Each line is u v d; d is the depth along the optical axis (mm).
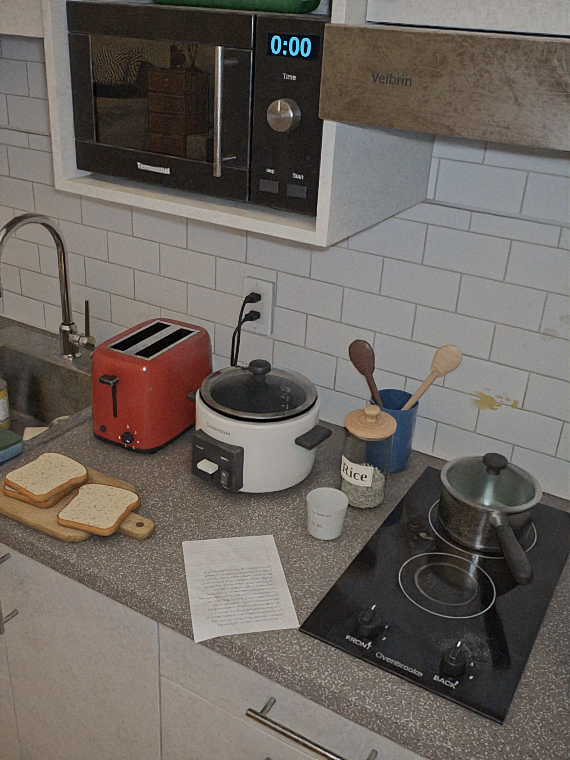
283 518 1294
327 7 1303
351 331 1500
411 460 1486
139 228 1677
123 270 1747
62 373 1780
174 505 1310
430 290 1385
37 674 1417
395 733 945
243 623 1069
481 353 1380
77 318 1882
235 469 1289
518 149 1221
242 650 1036
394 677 999
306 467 1364
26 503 1264
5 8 1230
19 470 1304
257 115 1036
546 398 1349
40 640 1367
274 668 1016
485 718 949
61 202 1767
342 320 1502
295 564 1189
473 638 1061
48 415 1850
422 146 1247
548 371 1329
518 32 887
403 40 829
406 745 943
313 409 1334
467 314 1366
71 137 1220
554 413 1351
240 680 1118
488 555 1227
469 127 827
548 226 1241
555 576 1190
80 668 1332
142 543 1214
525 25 863
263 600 1113
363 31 847
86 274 1811
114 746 1371
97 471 1361
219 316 1654
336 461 1467
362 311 1472
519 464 1422
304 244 1482
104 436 1463
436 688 979
